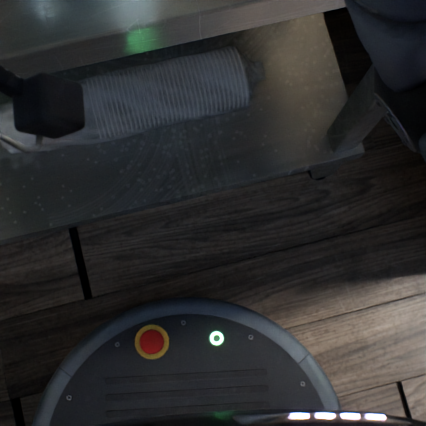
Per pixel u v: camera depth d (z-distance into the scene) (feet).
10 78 1.150
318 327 4.387
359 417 0.802
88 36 1.669
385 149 4.593
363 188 4.545
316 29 4.008
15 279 4.368
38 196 3.793
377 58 1.098
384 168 4.572
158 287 4.392
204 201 4.492
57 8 1.676
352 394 4.329
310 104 3.934
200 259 4.431
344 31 4.716
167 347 3.616
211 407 3.577
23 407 4.244
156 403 3.574
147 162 3.845
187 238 4.449
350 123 3.484
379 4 0.982
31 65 1.724
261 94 3.933
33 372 4.280
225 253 4.443
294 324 4.385
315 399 3.607
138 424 0.863
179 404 3.578
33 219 3.771
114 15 1.678
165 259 4.423
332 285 4.434
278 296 4.410
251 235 4.468
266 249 4.457
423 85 1.149
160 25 1.690
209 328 3.646
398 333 4.399
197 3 1.691
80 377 3.582
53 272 4.383
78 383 3.576
